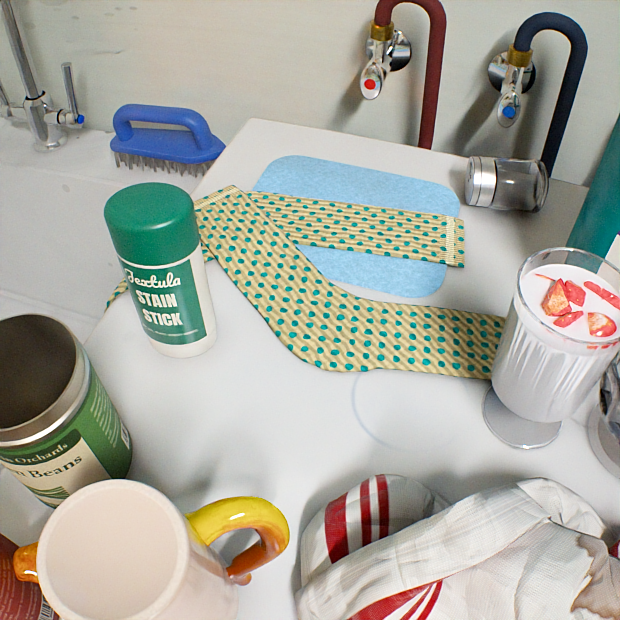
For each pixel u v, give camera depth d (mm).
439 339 398
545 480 289
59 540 208
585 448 345
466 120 629
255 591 292
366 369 383
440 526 229
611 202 321
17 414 319
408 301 427
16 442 244
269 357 394
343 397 373
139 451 347
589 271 297
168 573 202
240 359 393
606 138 581
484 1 518
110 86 755
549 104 577
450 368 382
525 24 472
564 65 538
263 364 391
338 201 493
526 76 557
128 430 356
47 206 775
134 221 299
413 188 512
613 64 516
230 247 453
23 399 320
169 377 383
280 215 481
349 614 246
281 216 481
